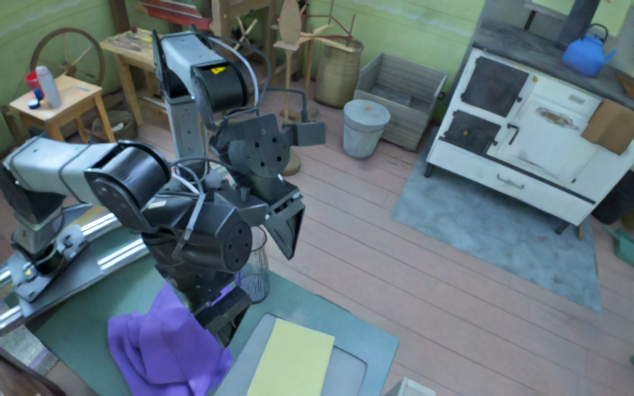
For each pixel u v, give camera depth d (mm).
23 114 1319
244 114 2189
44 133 391
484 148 1585
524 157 1554
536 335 1314
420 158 2070
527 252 1628
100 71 1869
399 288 1409
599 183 1451
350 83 2215
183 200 370
